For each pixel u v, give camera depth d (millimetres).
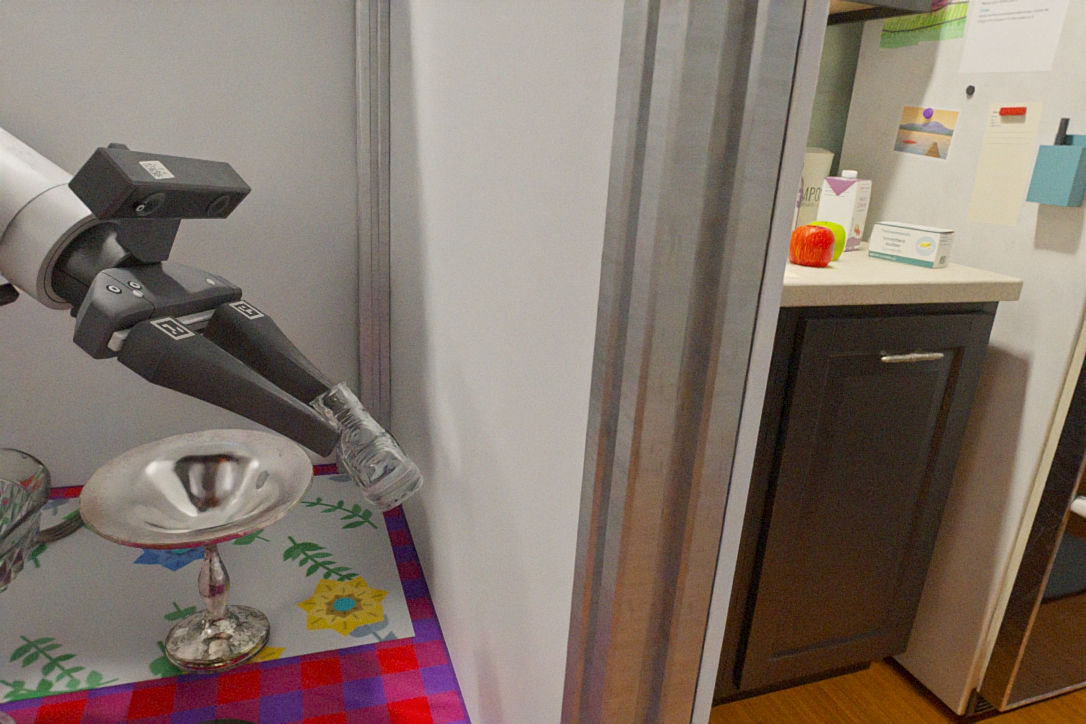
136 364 394
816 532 1290
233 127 715
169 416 782
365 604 616
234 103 709
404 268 686
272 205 749
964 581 1439
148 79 679
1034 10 1248
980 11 1345
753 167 161
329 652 560
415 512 692
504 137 365
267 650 556
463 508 493
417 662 556
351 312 811
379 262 775
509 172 360
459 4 440
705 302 176
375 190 756
